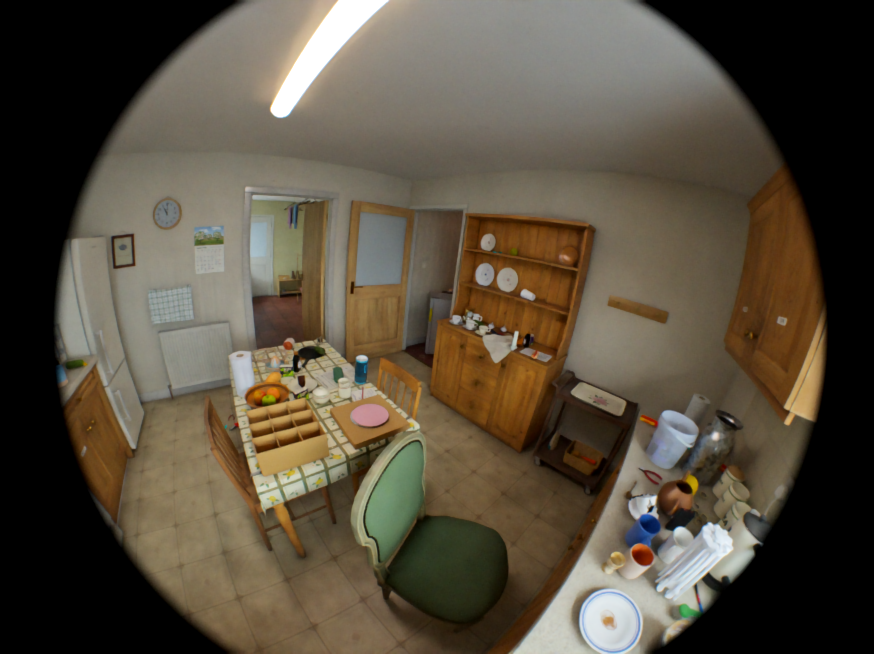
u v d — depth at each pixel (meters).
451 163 2.313
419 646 0.700
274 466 0.831
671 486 0.621
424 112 1.288
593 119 0.990
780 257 0.430
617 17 0.335
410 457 0.868
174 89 0.594
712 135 0.641
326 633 0.679
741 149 0.594
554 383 1.825
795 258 0.337
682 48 0.326
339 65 0.784
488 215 2.249
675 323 1.482
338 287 3.080
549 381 2.012
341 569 1.042
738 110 0.412
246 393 1.170
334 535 1.239
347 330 3.194
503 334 2.418
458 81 0.922
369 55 0.730
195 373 2.037
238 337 2.384
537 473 1.923
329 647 0.616
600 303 1.896
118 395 1.102
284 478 0.832
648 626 0.277
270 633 0.587
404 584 0.738
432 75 0.888
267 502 0.786
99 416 0.810
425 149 1.976
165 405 1.778
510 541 1.333
